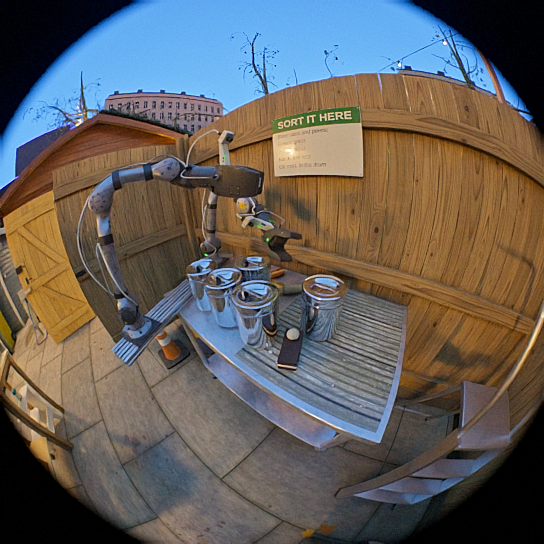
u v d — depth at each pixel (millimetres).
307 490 375
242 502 305
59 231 976
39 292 740
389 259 626
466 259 383
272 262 1073
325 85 428
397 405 612
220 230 1284
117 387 855
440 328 532
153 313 581
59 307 1047
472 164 234
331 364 412
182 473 418
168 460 474
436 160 338
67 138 539
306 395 340
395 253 599
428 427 489
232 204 1084
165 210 1287
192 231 1484
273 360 442
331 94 442
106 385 826
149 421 695
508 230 193
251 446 668
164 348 1177
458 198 336
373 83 315
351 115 430
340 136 502
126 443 460
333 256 763
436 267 490
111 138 1159
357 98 396
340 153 538
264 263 609
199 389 1024
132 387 907
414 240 524
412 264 562
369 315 564
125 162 839
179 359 1236
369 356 412
